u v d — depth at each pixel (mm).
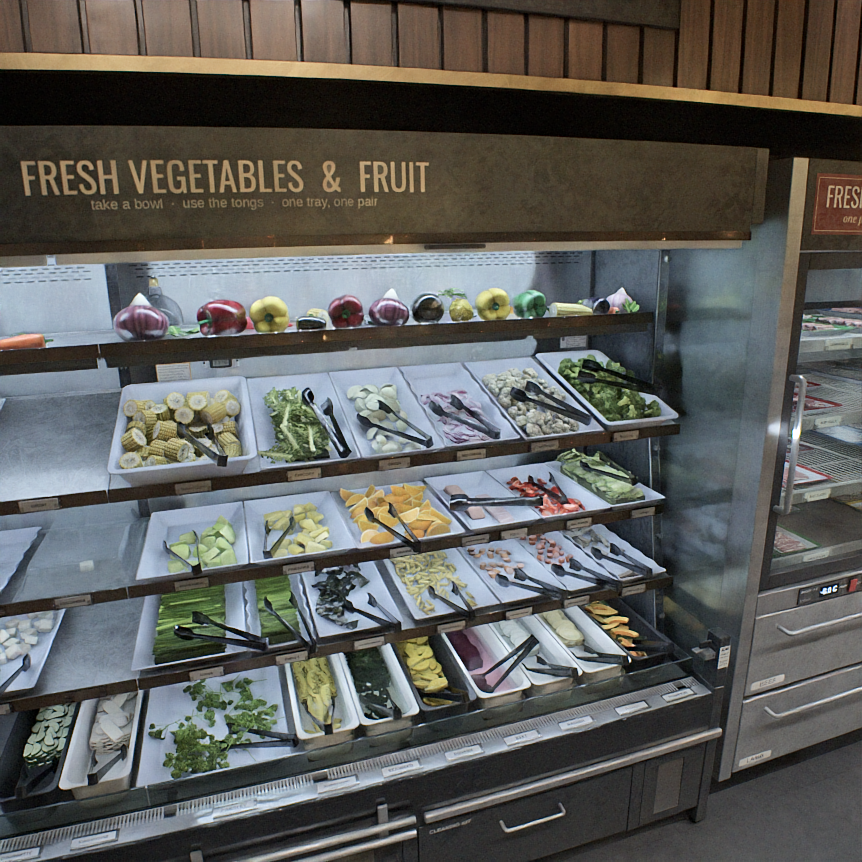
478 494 2157
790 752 2122
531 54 1448
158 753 1698
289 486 2135
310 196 1257
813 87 1692
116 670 1620
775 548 2142
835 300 2550
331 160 1253
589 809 1850
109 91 1354
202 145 1178
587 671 1870
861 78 1733
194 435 1671
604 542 2232
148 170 1161
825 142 2207
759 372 1734
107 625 1821
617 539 2235
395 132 1276
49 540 1873
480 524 1923
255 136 1201
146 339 1609
